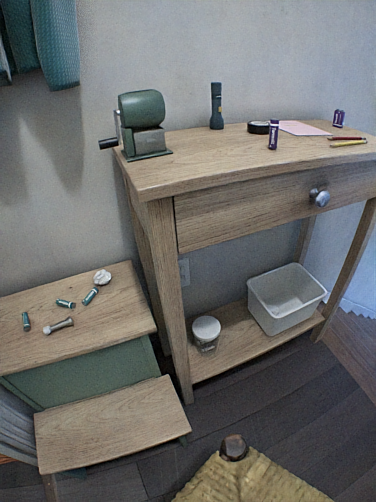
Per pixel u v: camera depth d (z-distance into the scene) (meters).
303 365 0.882
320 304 1.341
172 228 0.361
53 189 0.510
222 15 0.418
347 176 0.449
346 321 1.453
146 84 0.461
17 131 0.411
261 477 0.302
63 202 0.536
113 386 0.607
